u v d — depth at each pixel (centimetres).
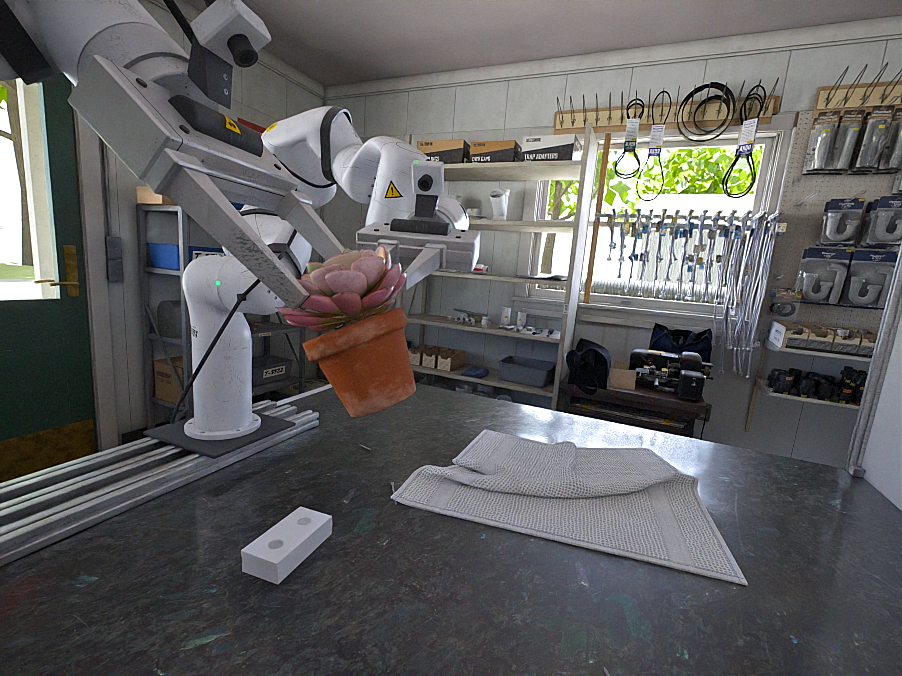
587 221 282.1
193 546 52.6
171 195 24.7
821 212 236.4
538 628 44.4
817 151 225.9
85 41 27.7
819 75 232.5
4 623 40.2
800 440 257.6
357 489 68.6
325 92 362.5
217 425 75.1
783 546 62.2
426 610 45.6
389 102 340.8
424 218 53.3
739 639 45.0
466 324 298.8
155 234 257.6
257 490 66.1
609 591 50.5
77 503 54.5
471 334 337.7
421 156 59.5
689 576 54.2
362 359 28.4
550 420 108.3
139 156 24.7
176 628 41.1
